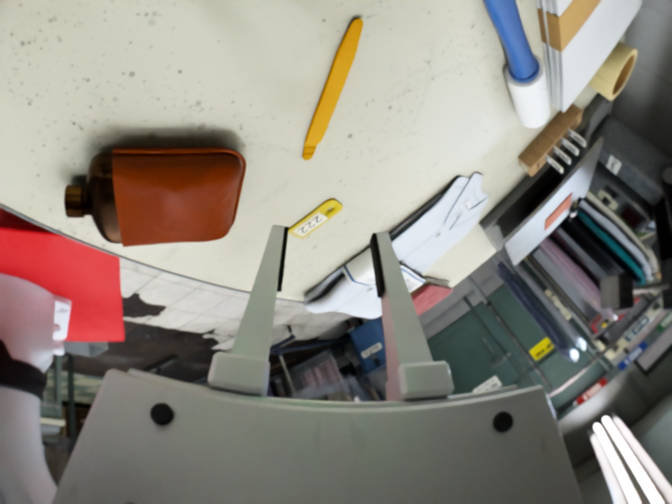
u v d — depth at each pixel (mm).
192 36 201
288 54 230
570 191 510
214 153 231
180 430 56
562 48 308
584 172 490
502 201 540
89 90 193
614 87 445
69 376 1780
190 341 2404
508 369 2359
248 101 238
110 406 58
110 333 439
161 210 214
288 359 3571
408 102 297
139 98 208
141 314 1942
